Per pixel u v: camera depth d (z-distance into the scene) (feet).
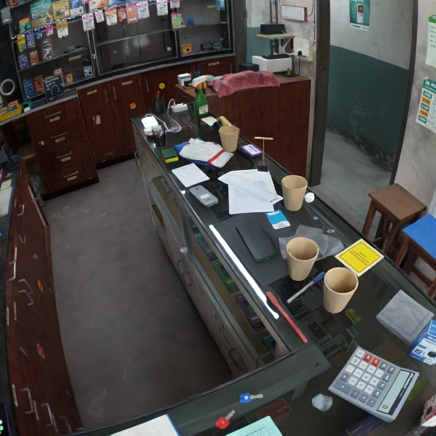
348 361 2.186
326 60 7.116
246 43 10.353
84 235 8.216
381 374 2.024
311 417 1.903
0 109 7.808
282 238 3.295
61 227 8.526
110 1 7.904
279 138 8.215
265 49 15.604
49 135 8.427
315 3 6.235
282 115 7.853
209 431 1.876
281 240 3.274
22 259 4.906
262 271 3.009
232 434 1.844
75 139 8.908
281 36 7.257
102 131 10.045
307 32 6.961
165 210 6.263
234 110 7.209
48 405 3.097
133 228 8.343
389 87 8.913
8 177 5.954
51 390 3.692
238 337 4.070
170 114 6.180
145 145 5.549
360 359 2.179
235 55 10.552
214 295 4.556
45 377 3.730
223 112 7.119
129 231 8.259
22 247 5.125
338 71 10.739
